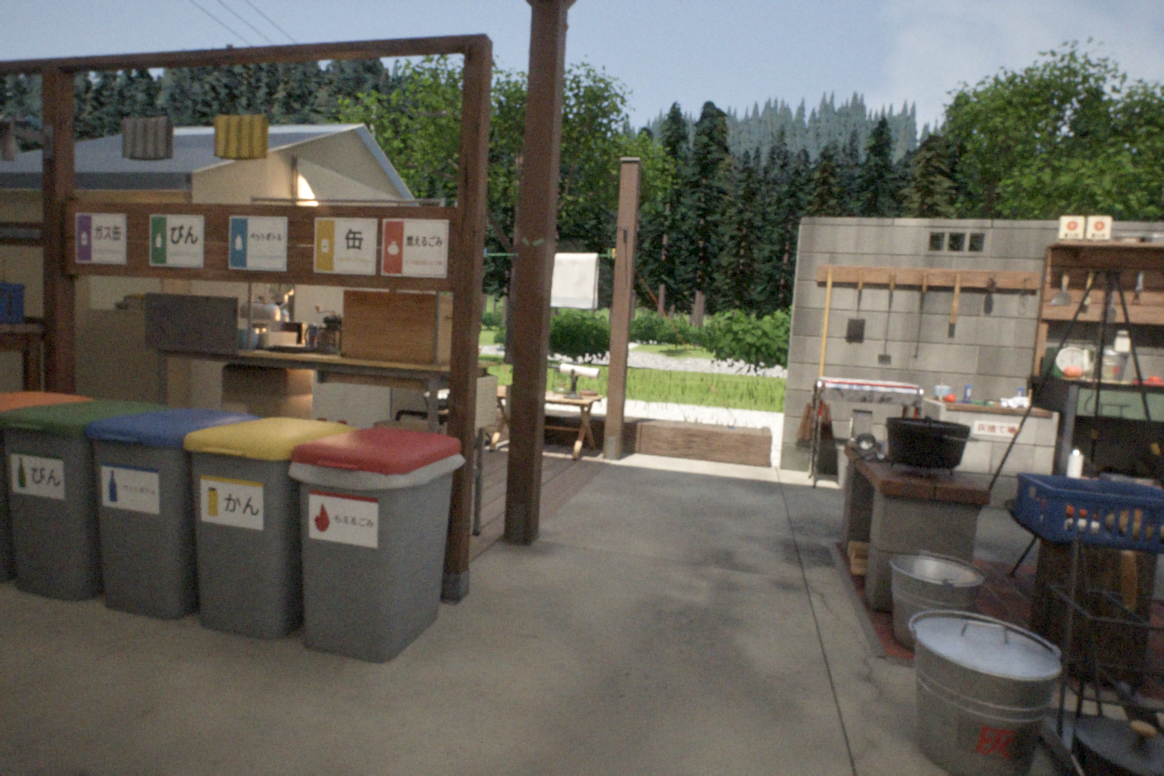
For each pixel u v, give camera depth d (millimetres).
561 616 2052
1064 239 4080
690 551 2760
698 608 2177
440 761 1335
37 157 3501
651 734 1469
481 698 1571
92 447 1925
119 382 3081
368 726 1436
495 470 4061
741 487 4049
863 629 2087
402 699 1547
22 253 3180
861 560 2442
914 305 4423
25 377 2432
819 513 3527
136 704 1464
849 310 4531
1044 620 1526
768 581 2465
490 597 2164
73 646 1695
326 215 2177
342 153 3933
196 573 1924
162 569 1847
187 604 1905
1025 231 4234
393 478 1626
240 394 2793
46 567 1958
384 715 1479
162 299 2500
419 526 1778
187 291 2951
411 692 1578
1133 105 16477
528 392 2674
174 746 1331
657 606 2173
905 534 2179
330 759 1321
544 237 2616
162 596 1858
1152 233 4066
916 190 46513
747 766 1378
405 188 4550
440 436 1914
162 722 1406
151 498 1829
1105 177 13257
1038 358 4211
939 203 46525
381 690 1579
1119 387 3673
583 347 20078
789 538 3034
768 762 1395
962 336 4364
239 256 2264
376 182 4309
